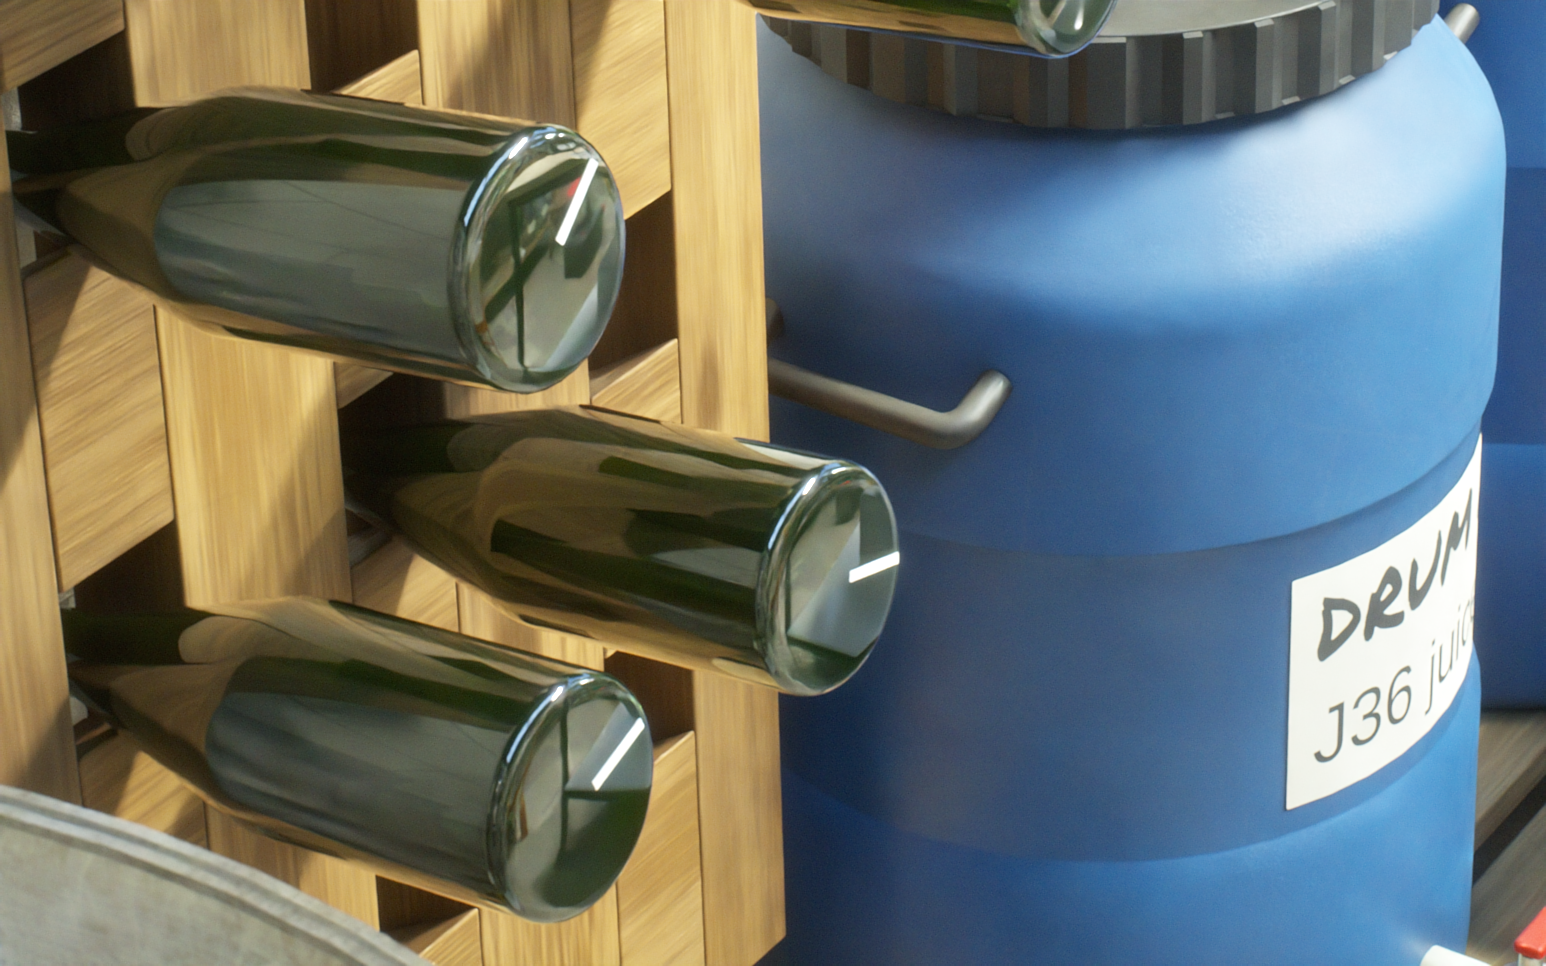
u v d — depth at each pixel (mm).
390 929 1905
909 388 1973
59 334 1558
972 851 2071
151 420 1611
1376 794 2099
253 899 851
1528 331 2355
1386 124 1991
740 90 1888
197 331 1621
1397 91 2005
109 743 1633
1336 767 2072
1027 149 1949
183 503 1637
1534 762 2424
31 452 1560
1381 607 2053
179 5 1571
